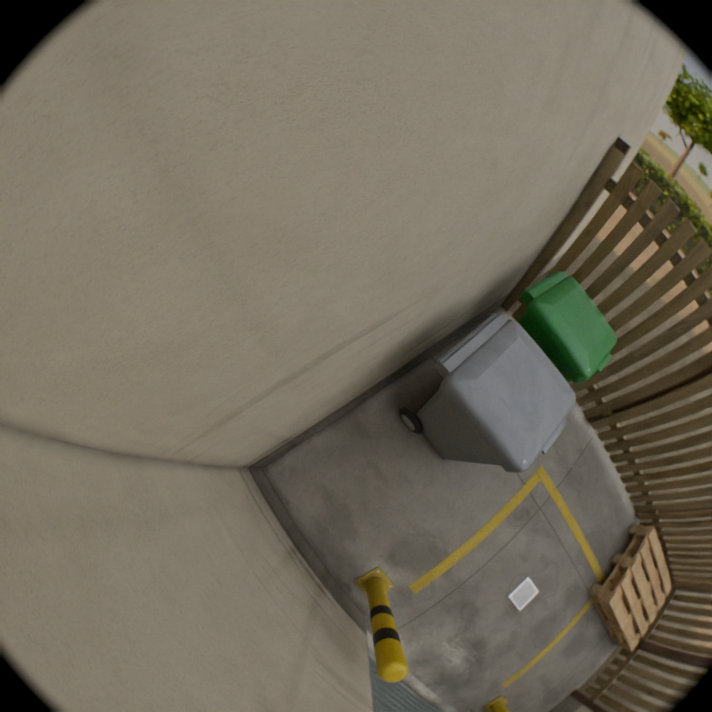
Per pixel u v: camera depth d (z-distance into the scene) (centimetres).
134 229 20.3
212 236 28.6
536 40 15.6
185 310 35.0
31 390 19.7
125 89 7.9
